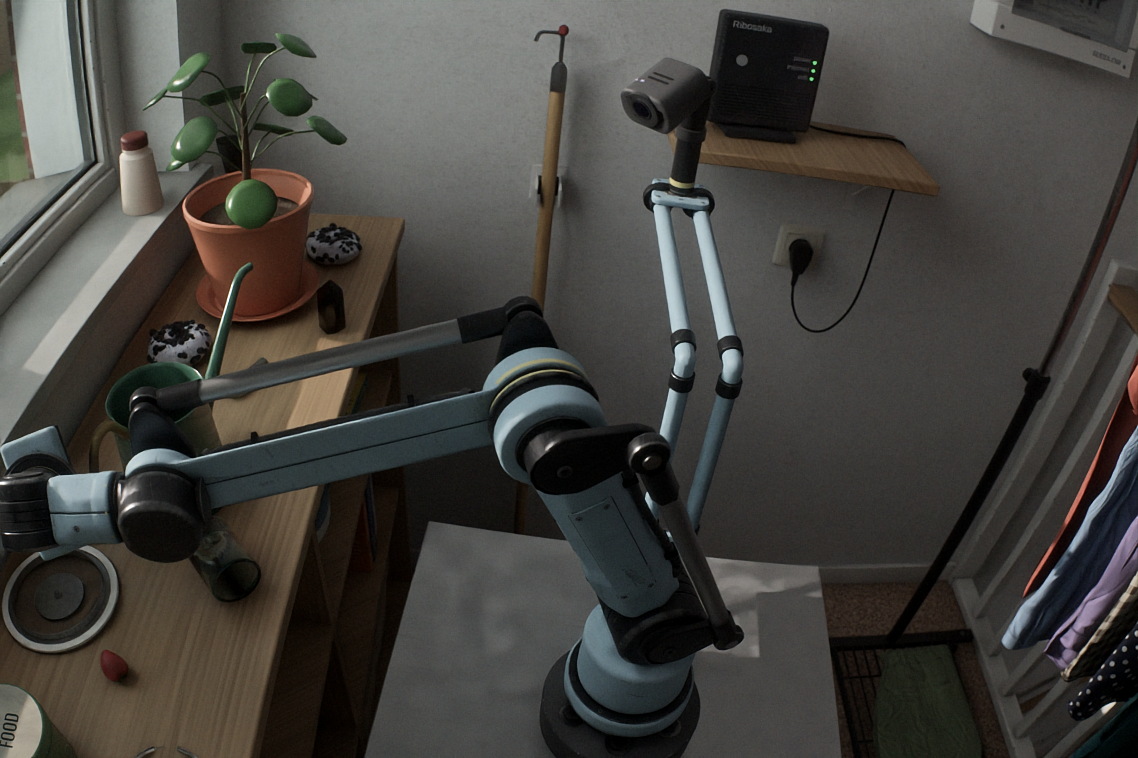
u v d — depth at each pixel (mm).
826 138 1190
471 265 1412
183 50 1003
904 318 1492
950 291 1455
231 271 934
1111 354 1555
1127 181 1013
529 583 929
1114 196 1037
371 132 1256
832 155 1131
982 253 1404
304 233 978
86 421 810
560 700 758
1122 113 1214
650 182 1323
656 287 1445
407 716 768
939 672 1614
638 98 783
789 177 1317
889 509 1819
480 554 957
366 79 1201
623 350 1527
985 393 1612
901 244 1394
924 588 1580
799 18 1150
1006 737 1573
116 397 684
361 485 1181
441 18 1147
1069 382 1561
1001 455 1348
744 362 1549
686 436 1659
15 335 749
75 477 442
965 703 1546
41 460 499
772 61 1081
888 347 1533
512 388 481
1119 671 758
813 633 900
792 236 1374
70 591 623
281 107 803
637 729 688
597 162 1300
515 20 1154
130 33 962
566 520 539
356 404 1299
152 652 599
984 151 1278
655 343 1518
